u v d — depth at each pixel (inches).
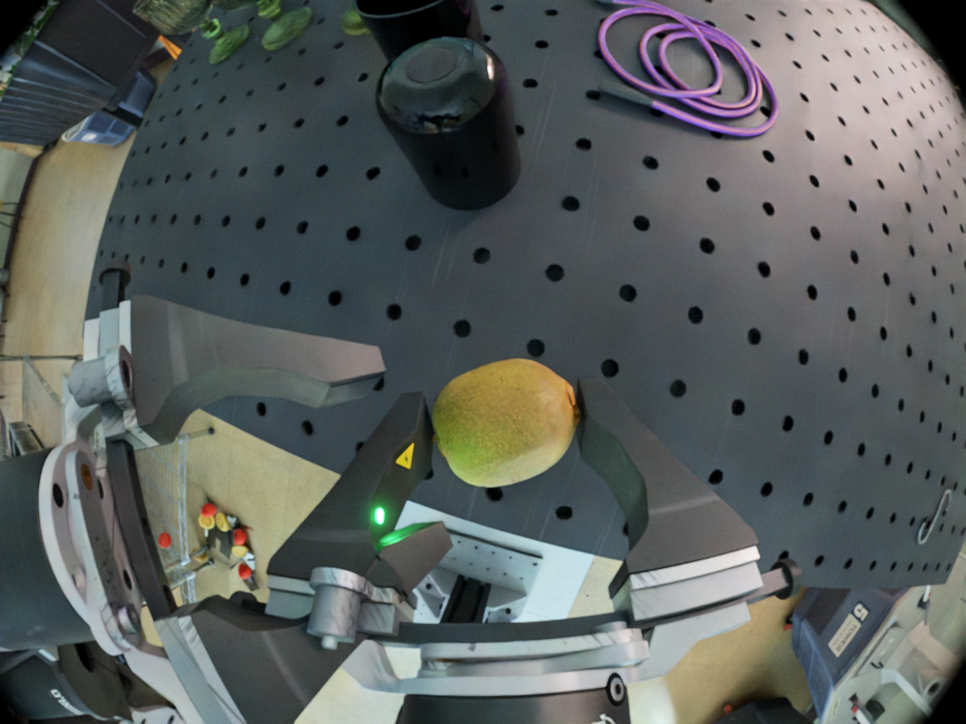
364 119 10.06
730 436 8.60
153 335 3.16
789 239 7.92
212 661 2.30
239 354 3.67
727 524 3.32
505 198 9.42
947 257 5.87
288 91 10.59
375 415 10.34
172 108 12.05
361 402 10.40
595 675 2.21
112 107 19.23
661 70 8.42
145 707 3.61
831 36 6.06
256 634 2.67
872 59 5.49
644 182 8.71
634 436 4.53
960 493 5.85
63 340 61.83
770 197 7.95
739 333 8.44
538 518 9.65
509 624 3.24
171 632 2.26
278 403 10.94
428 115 5.56
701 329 8.65
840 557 7.73
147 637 35.92
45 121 16.99
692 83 8.10
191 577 45.01
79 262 59.16
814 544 8.00
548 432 4.86
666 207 8.64
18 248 79.42
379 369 4.53
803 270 7.88
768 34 7.05
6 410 86.19
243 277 11.22
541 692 2.04
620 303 9.03
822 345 7.87
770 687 34.58
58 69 9.79
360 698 47.49
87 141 46.59
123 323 2.99
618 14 8.07
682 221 8.58
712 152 8.22
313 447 10.77
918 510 6.74
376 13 6.45
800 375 8.08
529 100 9.12
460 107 5.48
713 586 2.92
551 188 9.19
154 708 3.81
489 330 9.67
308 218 10.51
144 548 2.60
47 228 67.44
